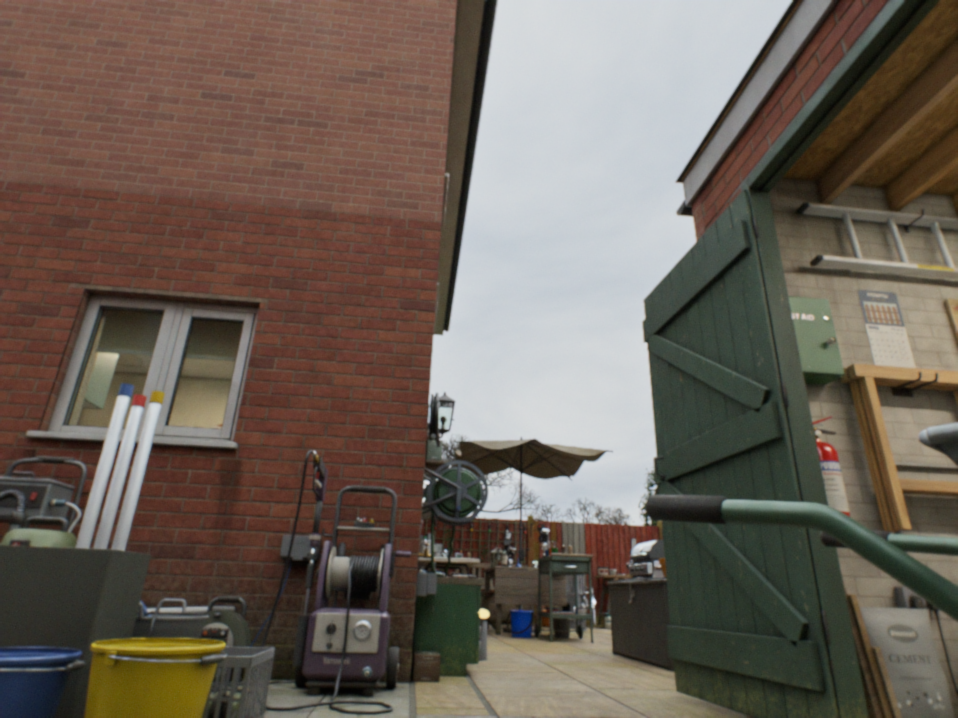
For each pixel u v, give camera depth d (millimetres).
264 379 3287
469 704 2304
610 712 2240
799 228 2990
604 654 4632
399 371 3397
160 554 2893
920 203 3153
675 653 2682
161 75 4011
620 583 4515
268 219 3677
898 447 2585
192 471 3058
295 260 3590
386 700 2329
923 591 547
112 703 1321
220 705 1775
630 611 4412
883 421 2489
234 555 2930
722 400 2534
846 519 604
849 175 2868
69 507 2927
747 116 2540
